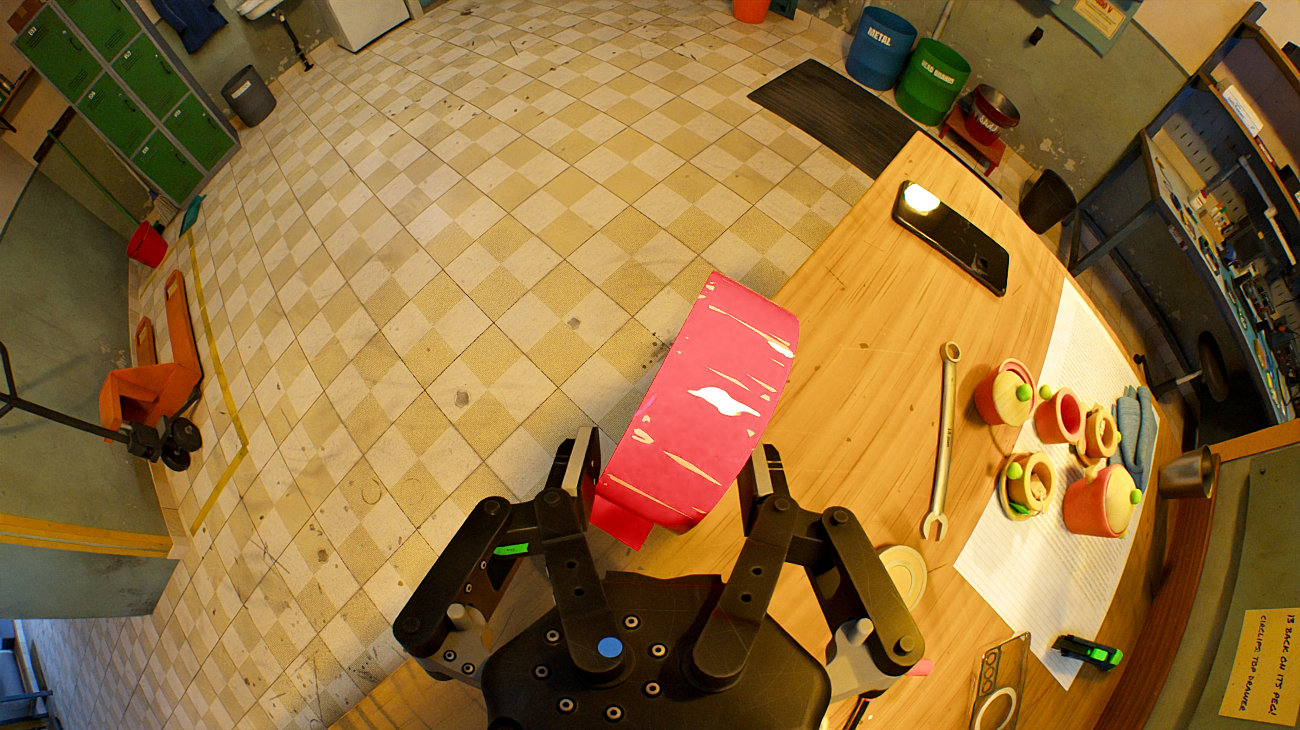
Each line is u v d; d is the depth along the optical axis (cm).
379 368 132.2
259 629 101.8
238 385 132.3
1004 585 27.0
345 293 142.1
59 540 44.6
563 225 146.2
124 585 77.6
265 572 109.4
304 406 128.7
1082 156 115.5
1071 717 19.8
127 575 78.8
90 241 113.5
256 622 102.7
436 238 147.2
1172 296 101.5
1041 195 129.5
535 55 183.4
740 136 158.7
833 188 149.9
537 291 138.4
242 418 127.9
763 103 165.3
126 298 141.5
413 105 176.2
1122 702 16.7
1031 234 38.9
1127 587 23.9
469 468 121.6
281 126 187.1
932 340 34.7
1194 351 97.2
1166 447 28.5
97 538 61.6
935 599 27.6
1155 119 65.0
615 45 183.6
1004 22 102.3
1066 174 130.7
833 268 37.1
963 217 38.3
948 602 27.4
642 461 14.8
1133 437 27.8
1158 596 21.4
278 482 120.1
